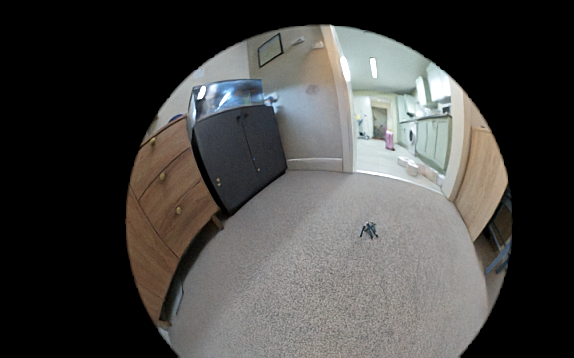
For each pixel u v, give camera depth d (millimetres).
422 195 557
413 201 523
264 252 419
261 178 783
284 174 1042
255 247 441
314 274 338
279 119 714
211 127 259
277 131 739
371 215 489
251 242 464
